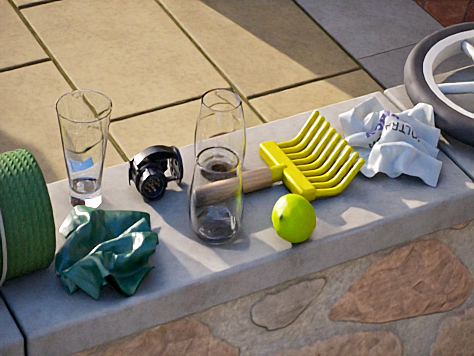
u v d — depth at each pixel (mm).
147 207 2355
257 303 2326
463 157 2513
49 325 2116
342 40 4461
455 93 2614
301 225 2256
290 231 2258
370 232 2355
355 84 4259
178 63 4306
